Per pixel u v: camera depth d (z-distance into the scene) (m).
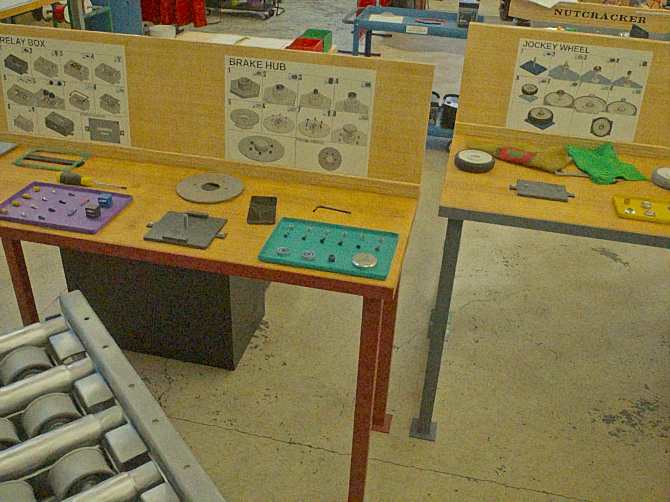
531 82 2.171
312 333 2.731
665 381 2.558
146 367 2.508
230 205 1.737
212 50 1.788
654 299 3.051
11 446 1.231
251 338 2.680
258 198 1.758
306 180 1.864
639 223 1.747
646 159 2.143
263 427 2.271
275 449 2.189
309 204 1.760
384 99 1.742
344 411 2.353
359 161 1.826
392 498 2.038
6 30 1.894
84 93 1.922
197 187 1.794
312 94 1.777
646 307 2.992
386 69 1.709
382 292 1.448
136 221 1.642
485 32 2.149
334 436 2.249
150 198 1.753
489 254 3.343
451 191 1.867
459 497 2.051
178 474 1.118
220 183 1.822
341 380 2.493
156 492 1.124
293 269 1.482
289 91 1.788
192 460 1.144
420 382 2.501
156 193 1.780
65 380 1.321
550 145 2.211
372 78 1.725
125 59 1.852
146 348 2.557
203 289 2.344
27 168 1.886
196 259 1.516
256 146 1.873
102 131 1.960
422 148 1.773
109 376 1.302
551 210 1.791
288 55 1.749
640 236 1.707
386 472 2.125
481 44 2.165
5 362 1.356
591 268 3.267
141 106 1.900
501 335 2.771
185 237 1.546
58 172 1.795
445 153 4.479
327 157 1.841
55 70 1.912
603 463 2.189
